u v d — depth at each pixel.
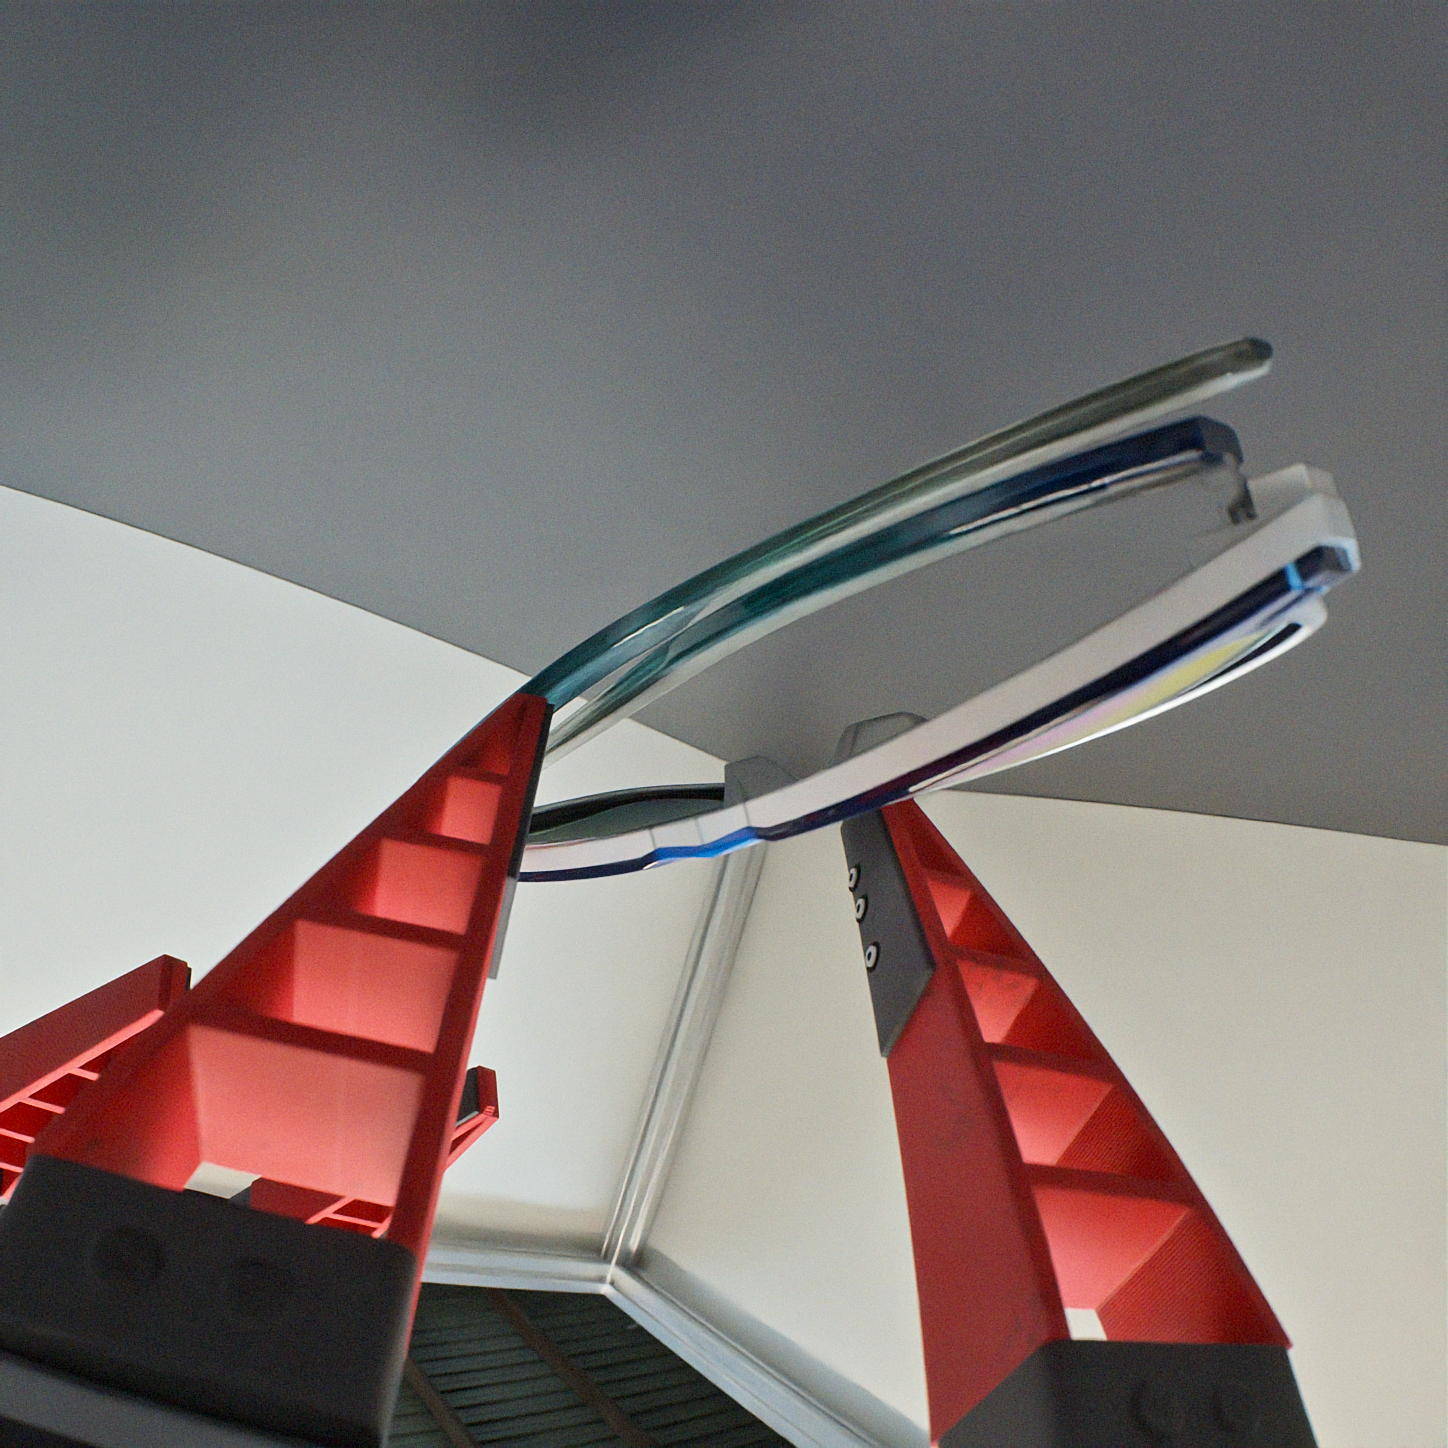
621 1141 1.213
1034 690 0.069
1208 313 0.226
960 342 0.299
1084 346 0.270
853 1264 0.938
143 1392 0.054
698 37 0.196
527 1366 10.082
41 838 0.852
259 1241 0.058
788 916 1.135
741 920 1.191
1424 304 0.195
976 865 0.924
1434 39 0.152
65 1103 0.164
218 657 0.900
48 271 0.386
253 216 0.328
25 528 0.791
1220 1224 0.072
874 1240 0.924
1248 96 0.166
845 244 0.269
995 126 0.194
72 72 0.246
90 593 0.833
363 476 0.607
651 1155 1.187
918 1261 0.085
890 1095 0.953
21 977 0.862
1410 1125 0.520
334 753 0.970
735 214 0.271
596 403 0.438
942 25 0.172
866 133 0.213
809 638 0.679
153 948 0.918
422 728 1.008
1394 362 0.213
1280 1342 0.062
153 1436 0.052
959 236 0.243
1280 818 0.646
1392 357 0.212
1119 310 0.244
